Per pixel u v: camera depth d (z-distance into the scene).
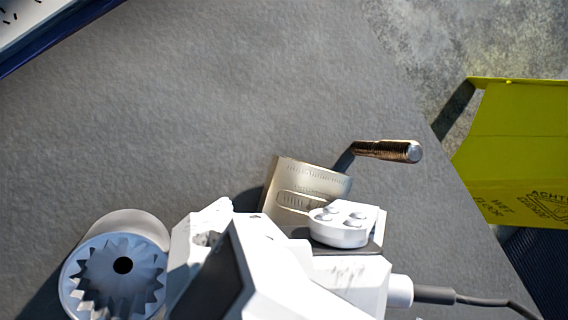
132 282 0.173
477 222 0.270
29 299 0.184
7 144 0.178
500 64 1.240
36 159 0.180
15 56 0.530
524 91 0.981
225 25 0.206
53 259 0.185
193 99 0.201
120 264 0.195
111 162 0.189
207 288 0.076
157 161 0.196
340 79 0.229
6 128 0.178
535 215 0.942
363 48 0.232
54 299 0.188
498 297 0.281
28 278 0.183
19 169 0.178
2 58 0.512
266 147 0.215
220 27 0.205
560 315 1.416
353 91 0.232
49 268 0.185
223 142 0.207
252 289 0.059
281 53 0.216
